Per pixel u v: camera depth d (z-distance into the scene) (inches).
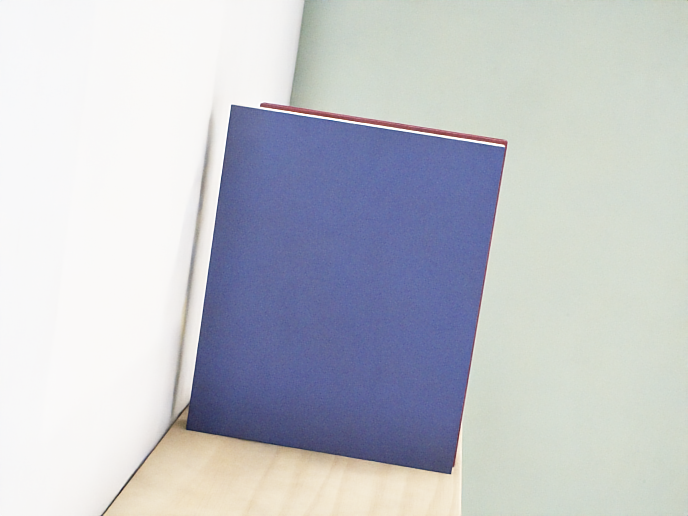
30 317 28.39
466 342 45.72
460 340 45.73
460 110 66.32
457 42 65.94
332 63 66.49
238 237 45.85
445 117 66.41
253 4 50.85
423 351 45.86
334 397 46.26
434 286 45.57
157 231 39.93
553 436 67.89
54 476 32.48
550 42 65.63
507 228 66.83
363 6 66.06
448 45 65.99
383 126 45.74
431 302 45.64
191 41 40.47
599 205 66.38
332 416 46.35
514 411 67.88
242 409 46.54
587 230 66.57
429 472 46.17
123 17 32.08
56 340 30.71
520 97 66.04
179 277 44.63
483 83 66.08
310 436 46.48
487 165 44.97
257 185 45.59
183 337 47.20
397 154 45.14
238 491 41.55
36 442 30.40
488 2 65.61
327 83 66.62
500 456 68.20
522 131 66.22
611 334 67.09
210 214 48.73
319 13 66.24
